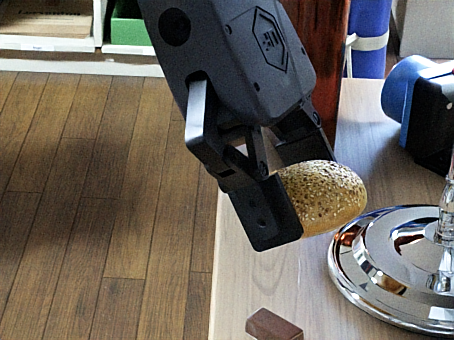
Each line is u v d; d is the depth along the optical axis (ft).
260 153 2.066
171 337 6.516
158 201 7.808
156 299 6.831
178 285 6.956
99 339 6.499
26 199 7.828
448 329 2.270
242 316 2.342
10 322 6.634
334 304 2.378
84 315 6.694
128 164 8.252
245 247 2.563
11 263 7.158
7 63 9.602
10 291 6.899
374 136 3.022
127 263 7.160
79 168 8.200
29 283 6.972
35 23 9.676
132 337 6.515
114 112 8.969
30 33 9.507
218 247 2.566
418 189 2.784
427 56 9.869
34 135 8.635
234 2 2.060
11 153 8.391
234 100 2.027
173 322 6.637
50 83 9.424
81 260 7.188
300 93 2.164
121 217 7.629
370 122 3.091
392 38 10.241
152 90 9.313
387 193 2.768
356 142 2.993
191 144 1.978
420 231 2.455
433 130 2.817
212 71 2.027
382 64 3.964
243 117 2.033
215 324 2.319
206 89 2.024
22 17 9.791
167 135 8.638
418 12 9.671
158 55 2.078
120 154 8.381
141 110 9.000
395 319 2.304
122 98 9.185
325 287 2.431
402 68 2.954
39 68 9.597
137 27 9.266
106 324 6.619
